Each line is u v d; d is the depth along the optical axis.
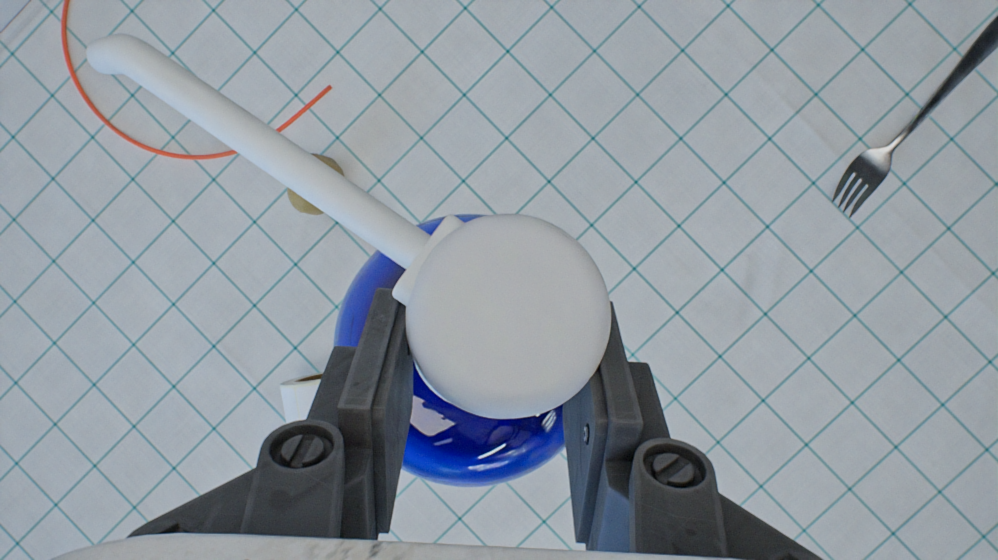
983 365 0.564
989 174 0.559
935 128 0.560
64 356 0.609
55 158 0.604
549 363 0.117
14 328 0.611
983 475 0.566
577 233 0.579
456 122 0.582
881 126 0.562
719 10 0.567
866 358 0.569
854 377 0.570
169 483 0.607
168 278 0.601
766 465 0.576
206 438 0.604
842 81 0.563
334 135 0.589
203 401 0.603
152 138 0.598
